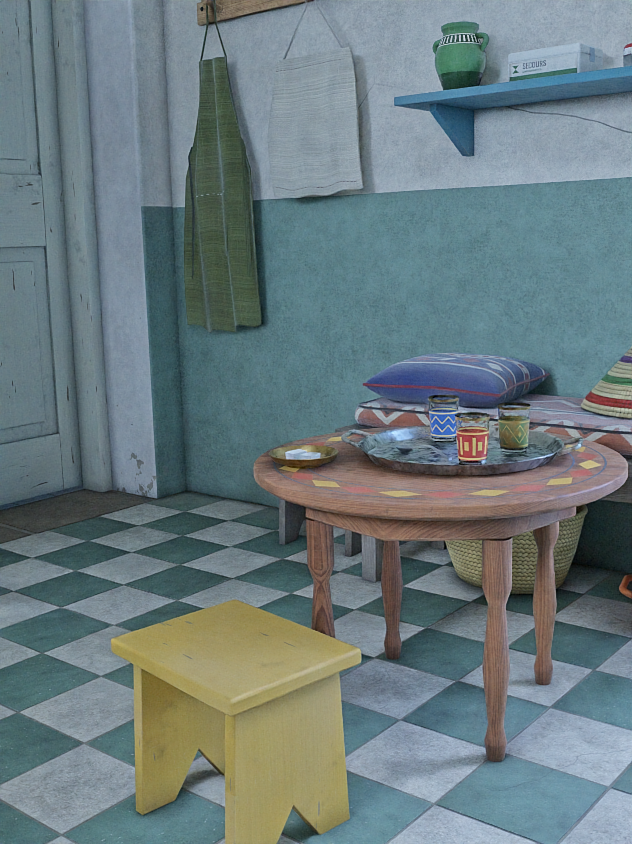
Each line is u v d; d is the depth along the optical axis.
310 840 1.431
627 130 2.372
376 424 2.445
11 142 3.277
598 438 2.081
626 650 2.065
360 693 1.906
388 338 2.904
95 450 3.543
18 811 1.526
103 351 3.506
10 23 3.232
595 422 2.135
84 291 3.448
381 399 2.535
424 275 2.793
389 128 2.793
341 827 1.461
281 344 3.168
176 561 2.748
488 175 2.622
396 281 2.856
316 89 2.815
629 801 1.504
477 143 2.628
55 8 3.324
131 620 2.317
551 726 1.750
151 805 1.514
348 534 2.741
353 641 2.159
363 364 2.976
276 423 3.233
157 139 3.306
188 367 3.453
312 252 3.034
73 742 1.740
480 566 2.417
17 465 3.400
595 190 2.445
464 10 2.590
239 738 1.314
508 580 1.576
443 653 2.082
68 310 3.511
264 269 3.168
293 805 1.398
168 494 3.487
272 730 1.353
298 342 3.123
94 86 3.332
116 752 1.702
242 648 1.432
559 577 2.393
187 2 3.201
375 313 2.920
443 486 1.569
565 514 1.660
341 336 3.012
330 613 1.742
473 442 1.665
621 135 2.383
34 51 3.305
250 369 3.269
